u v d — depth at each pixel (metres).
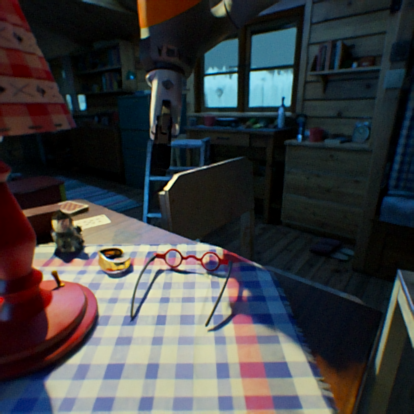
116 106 4.137
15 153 5.693
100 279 0.448
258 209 2.768
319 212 2.189
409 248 1.564
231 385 0.274
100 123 4.207
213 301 0.393
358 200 1.985
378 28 1.979
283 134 2.406
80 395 0.267
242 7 0.483
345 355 0.306
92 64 4.023
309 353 0.309
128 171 3.684
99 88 4.096
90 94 4.442
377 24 1.977
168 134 0.457
